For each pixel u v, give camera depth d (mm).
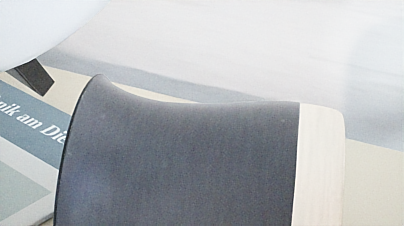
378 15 482
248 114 314
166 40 573
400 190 434
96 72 623
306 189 288
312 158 294
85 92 315
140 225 297
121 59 603
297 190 288
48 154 469
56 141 482
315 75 524
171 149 304
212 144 303
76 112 305
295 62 527
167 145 305
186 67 575
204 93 578
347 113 526
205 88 576
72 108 526
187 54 569
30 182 443
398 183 440
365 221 410
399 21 477
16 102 528
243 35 537
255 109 318
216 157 299
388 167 454
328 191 288
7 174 451
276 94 547
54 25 123
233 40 543
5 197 430
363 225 407
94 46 611
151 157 302
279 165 292
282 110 315
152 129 311
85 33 609
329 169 292
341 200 289
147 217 296
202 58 564
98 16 594
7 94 538
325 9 497
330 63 514
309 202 287
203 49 560
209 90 575
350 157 465
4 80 566
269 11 518
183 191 295
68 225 294
